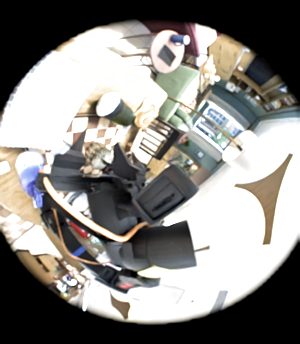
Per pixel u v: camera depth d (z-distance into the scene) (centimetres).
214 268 64.0
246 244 57.4
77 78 5.1
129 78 16.1
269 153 103.0
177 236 6.3
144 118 33.8
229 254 68.9
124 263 5.5
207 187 350.1
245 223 91.7
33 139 5.8
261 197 85.0
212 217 193.9
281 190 46.3
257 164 37.5
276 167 72.6
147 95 28.1
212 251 104.5
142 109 30.8
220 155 303.2
